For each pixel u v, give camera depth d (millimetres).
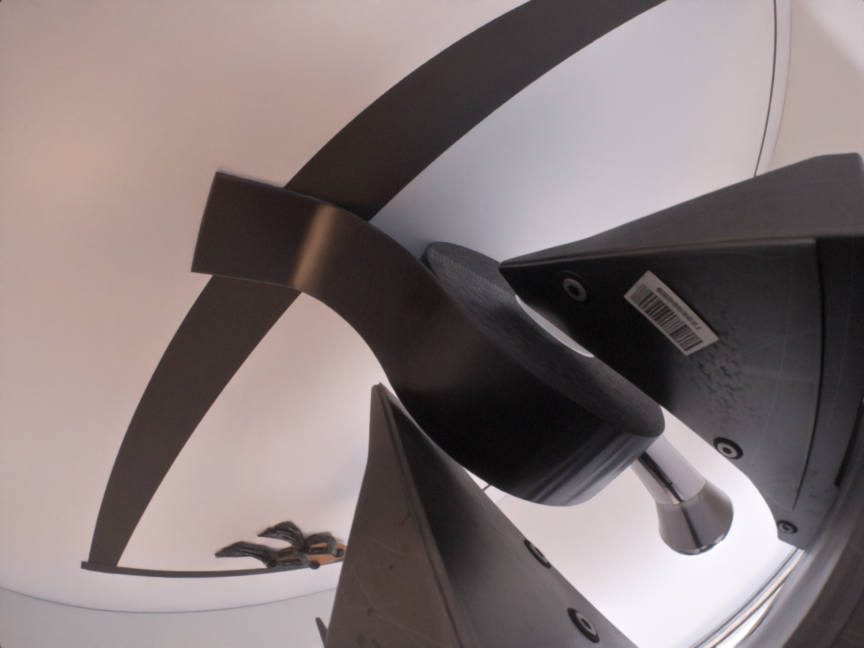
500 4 60
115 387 69
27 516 53
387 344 78
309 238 80
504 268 79
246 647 269
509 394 57
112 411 72
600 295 56
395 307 77
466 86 75
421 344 69
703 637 290
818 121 229
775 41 138
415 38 60
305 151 67
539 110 91
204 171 56
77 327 53
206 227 63
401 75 65
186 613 247
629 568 457
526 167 105
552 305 73
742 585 305
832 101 164
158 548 129
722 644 240
